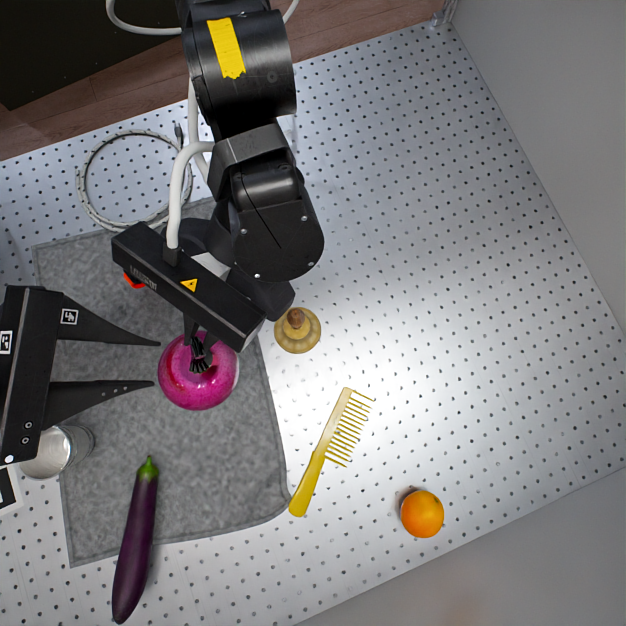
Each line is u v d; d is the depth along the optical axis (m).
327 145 0.726
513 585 0.471
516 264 0.690
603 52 0.525
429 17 1.677
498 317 0.671
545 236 0.701
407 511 0.563
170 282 0.269
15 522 0.594
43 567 0.583
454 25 0.780
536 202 0.714
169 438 0.618
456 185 0.717
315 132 0.731
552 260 0.693
